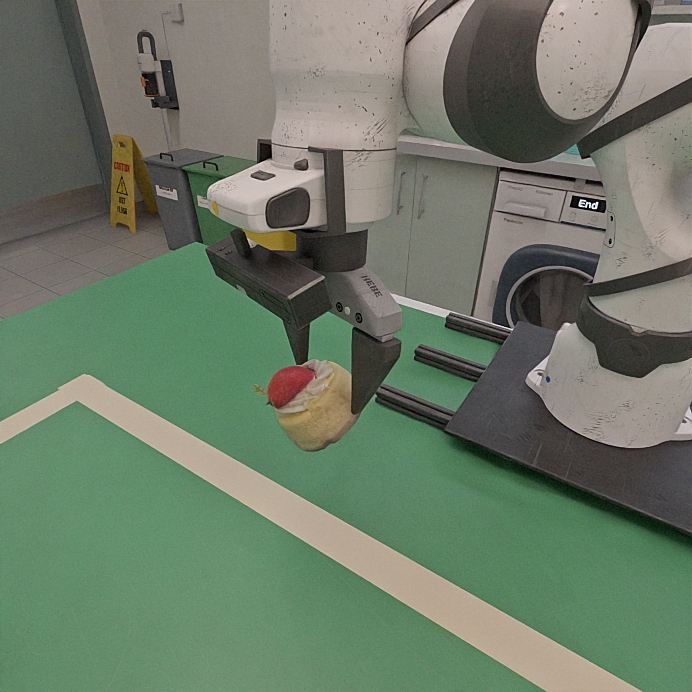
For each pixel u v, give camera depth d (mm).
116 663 369
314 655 375
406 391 647
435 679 362
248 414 607
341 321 799
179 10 2731
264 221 293
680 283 434
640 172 419
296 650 378
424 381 665
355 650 378
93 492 504
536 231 1608
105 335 759
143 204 3813
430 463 540
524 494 505
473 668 368
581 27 227
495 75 240
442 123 302
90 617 398
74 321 794
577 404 540
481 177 1646
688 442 534
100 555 444
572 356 542
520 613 403
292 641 383
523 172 1560
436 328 783
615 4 232
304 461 542
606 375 507
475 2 246
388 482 518
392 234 1953
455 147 1606
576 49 230
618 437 524
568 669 368
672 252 424
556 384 568
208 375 674
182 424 591
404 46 305
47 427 585
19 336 755
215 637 385
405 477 523
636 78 396
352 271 357
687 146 393
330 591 417
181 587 420
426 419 590
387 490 509
